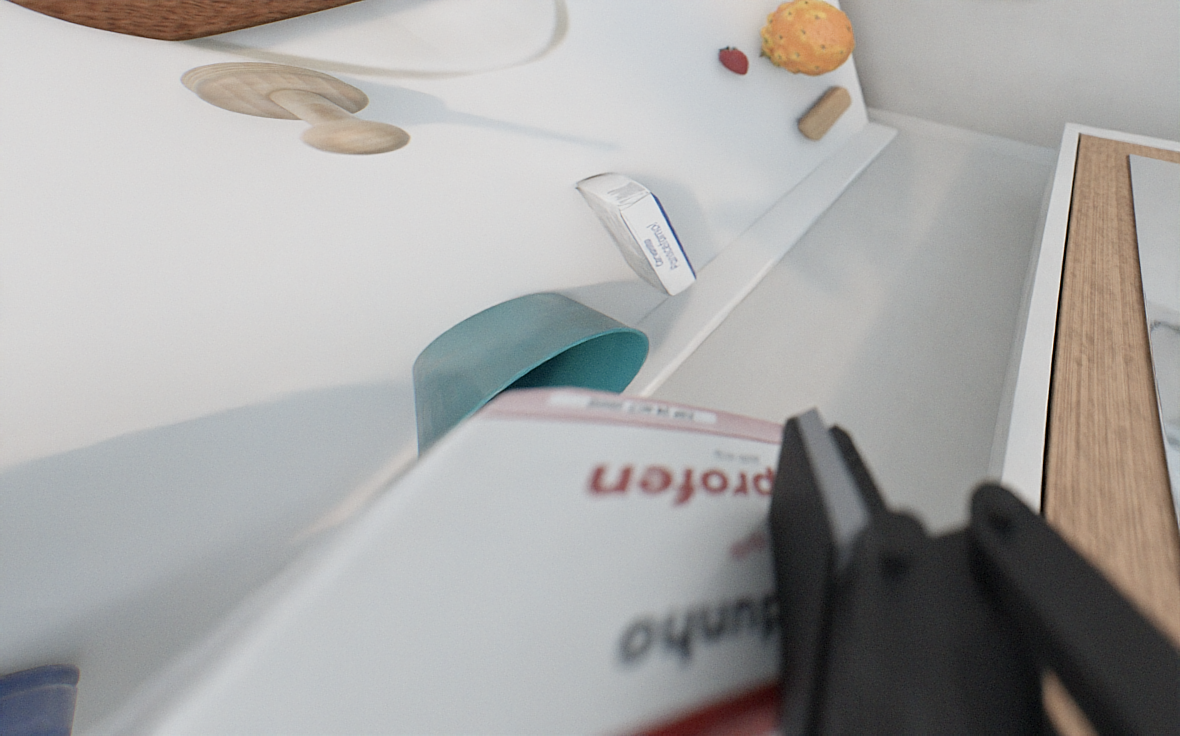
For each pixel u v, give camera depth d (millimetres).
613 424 71
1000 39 372
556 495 56
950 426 219
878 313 283
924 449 211
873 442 216
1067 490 110
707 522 63
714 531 62
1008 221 359
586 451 64
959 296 291
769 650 54
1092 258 178
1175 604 96
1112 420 123
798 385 244
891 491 199
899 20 421
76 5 129
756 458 83
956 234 348
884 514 51
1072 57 348
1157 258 173
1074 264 175
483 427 60
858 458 67
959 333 265
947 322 273
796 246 348
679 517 61
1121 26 309
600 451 65
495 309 207
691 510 63
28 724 153
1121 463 115
